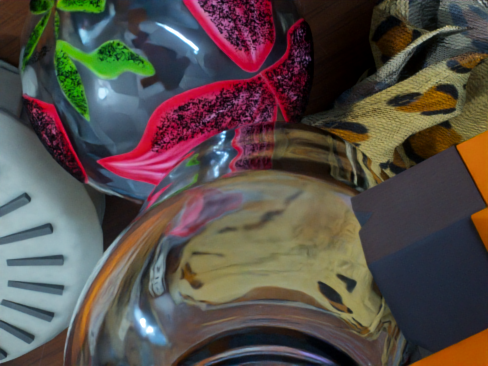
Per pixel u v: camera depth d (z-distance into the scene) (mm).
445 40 343
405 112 338
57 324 413
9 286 396
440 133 364
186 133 302
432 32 324
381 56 346
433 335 88
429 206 90
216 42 299
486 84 359
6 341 416
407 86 332
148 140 303
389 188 97
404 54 331
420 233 87
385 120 343
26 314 407
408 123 340
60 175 376
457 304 87
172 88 298
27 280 395
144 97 299
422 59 349
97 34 299
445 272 87
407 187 95
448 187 91
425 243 86
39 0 315
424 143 368
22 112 379
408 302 87
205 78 299
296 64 316
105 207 424
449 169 94
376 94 338
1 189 370
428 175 95
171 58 297
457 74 326
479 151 94
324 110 360
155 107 299
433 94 330
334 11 373
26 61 316
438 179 94
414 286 87
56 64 305
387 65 336
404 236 88
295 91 318
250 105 306
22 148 367
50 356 481
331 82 391
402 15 341
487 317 88
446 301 87
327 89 393
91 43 300
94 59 299
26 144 368
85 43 300
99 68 299
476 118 359
